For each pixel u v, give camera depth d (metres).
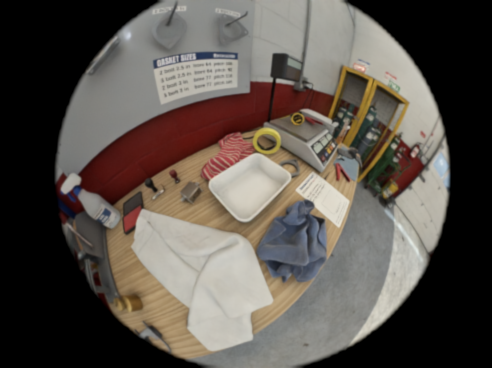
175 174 0.327
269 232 0.243
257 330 0.093
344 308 0.380
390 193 1.201
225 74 0.310
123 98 0.132
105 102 0.089
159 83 0.190
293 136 0.438
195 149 0.461
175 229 0.247
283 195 0.349
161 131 0.305
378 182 1.428
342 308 0.391
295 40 0.331
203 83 0.287
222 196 0.330
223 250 0.213
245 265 0.210
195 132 0.412
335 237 0.252
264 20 0.185
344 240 0.967
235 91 0.389
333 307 0.440
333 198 0.344
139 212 0.244
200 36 0.151
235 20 0.129
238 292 0.157
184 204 0.304
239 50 0.261
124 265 0.125
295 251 0.186
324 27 0.272
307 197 0.345
